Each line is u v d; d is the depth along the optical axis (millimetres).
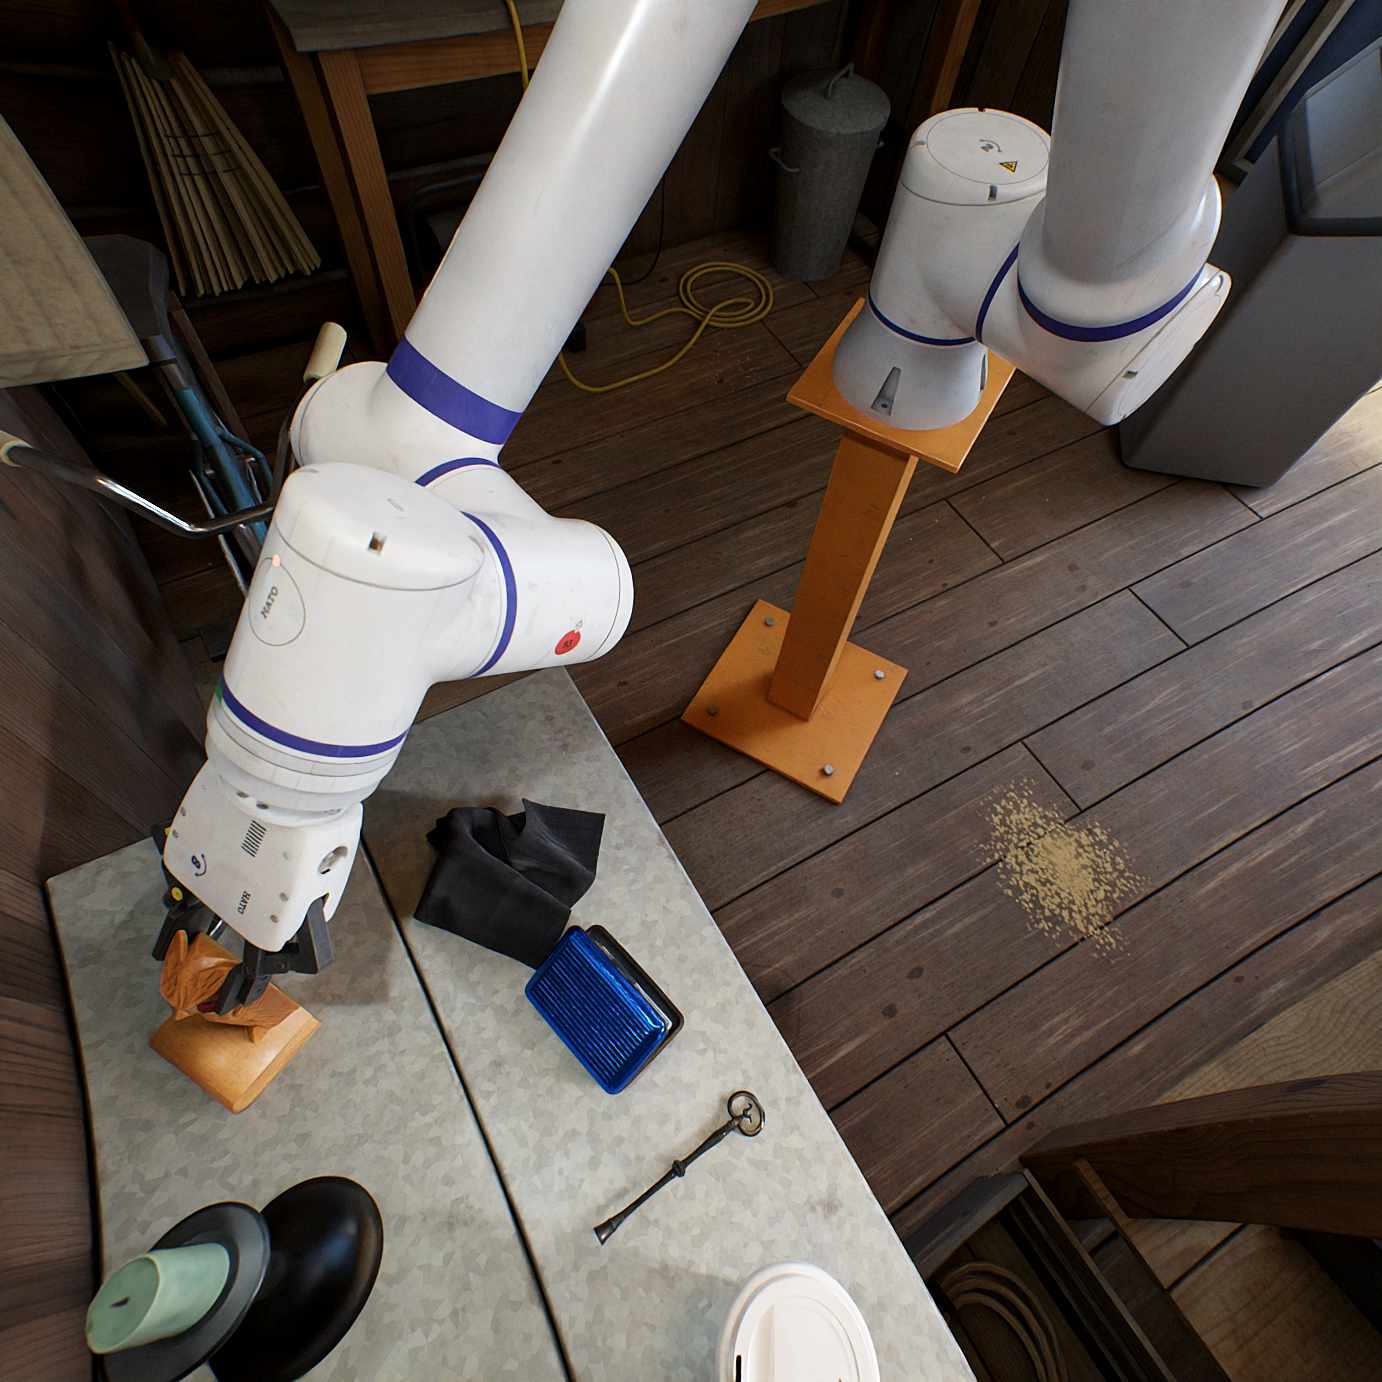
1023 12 2200
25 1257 580
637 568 2056
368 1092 681
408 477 565
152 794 1149
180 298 2146
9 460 1010
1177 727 1947
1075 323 847
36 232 600
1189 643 2070
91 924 730
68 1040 688
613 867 785
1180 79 619
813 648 1664
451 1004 717
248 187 1984
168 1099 672
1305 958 1705
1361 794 1898
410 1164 659
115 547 1695
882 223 2615
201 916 599
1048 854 1766
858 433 1245
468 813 765
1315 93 1956
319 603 430
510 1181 658
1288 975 1685
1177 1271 1242
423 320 560
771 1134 687
